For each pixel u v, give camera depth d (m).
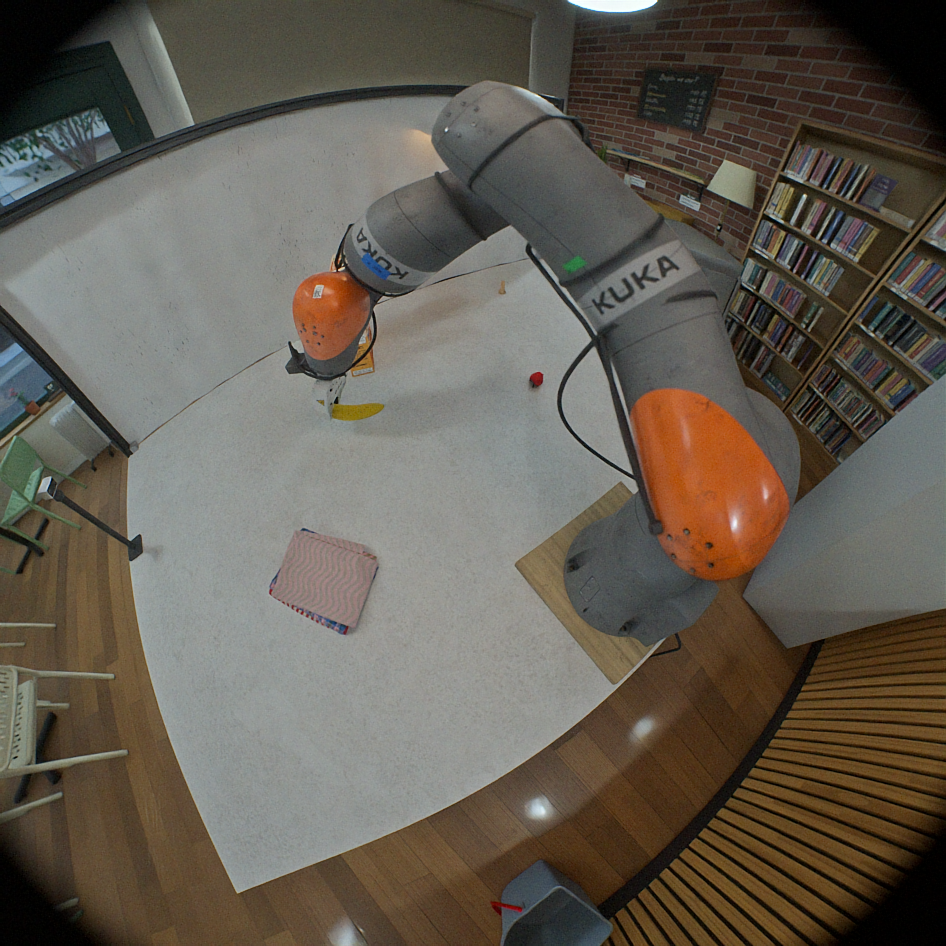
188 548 0.662
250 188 0.574
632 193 0.202
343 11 0.828
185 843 0.673
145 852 0.605
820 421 1.691
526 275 1.261
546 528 0.695
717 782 0.851
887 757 0.376
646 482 0.300
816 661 0.963
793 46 0.617
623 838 0.786
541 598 0.616
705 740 0.978
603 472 0.762
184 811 0.756
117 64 0.540
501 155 0.190
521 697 0.525
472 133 0.182
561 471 0.764
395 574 0.649
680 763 0.942
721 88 1.027
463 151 0.199
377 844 0.814
